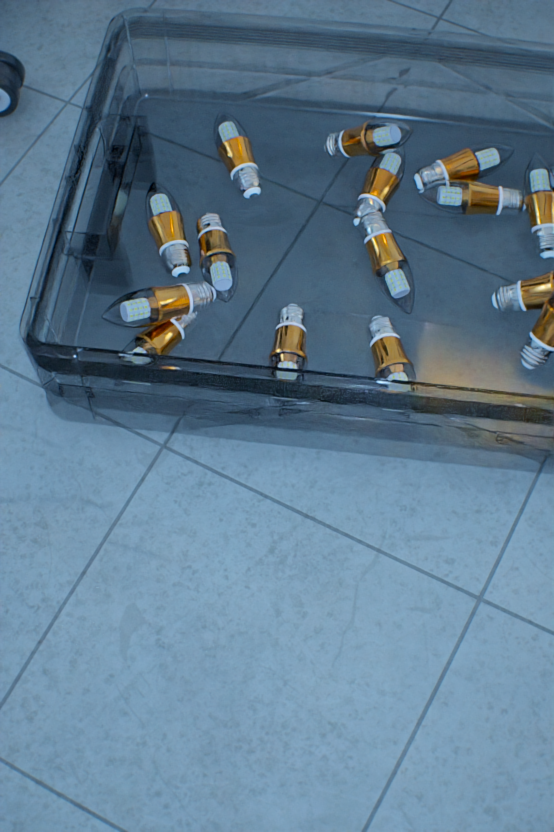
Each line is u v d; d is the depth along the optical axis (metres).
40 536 0.953
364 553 0.941
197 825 0.839
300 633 0.910
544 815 0.835
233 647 0.906
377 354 0.992
